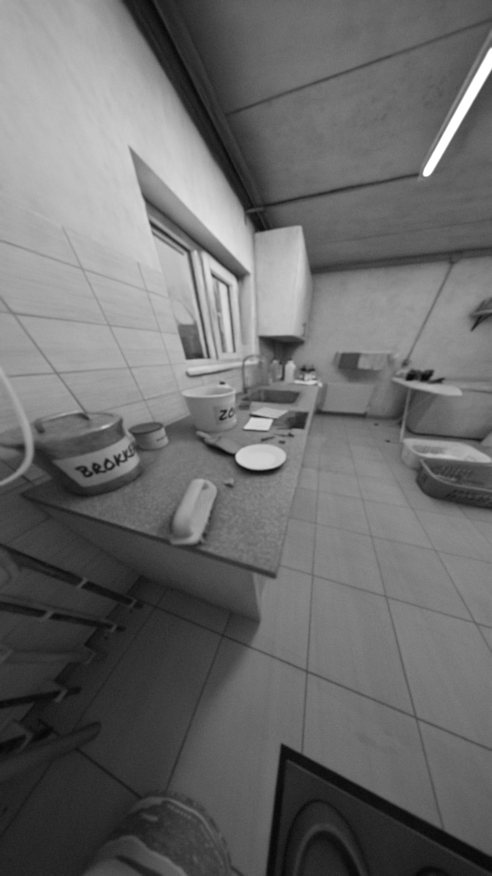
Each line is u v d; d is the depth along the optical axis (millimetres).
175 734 528
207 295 1091
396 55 603
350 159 926
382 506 1307
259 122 777
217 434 716
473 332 2104
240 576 339
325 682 611
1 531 416
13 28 319
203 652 672
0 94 319
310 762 490
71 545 557
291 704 573
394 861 393
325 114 751
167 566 491
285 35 564
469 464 1426
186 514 282
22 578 465
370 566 941
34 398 426
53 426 363
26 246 375
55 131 383
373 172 994
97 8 405
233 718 551
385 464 1796
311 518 1214
